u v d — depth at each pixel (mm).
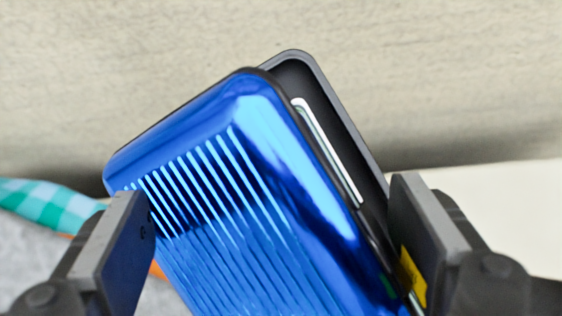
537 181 301
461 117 350
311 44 242
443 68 275
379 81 286
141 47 235
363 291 101
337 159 159
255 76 96
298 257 104
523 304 74
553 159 306
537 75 291
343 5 213
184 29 223
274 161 96
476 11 223
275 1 207
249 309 123
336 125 157
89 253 94
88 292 89
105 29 219
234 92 95
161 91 282
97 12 207
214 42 235
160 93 284
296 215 99
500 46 255
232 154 100
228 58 250
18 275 308
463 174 309
